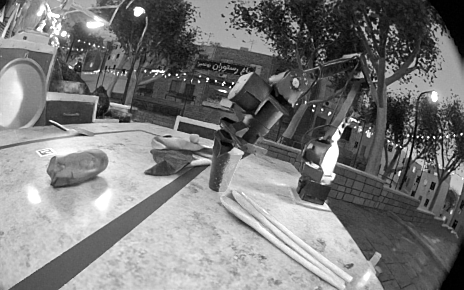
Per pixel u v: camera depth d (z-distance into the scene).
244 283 0.148
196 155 0.679
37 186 0.157
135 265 0.135
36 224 0.098
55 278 0.060
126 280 0.111
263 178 0.591
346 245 0.233
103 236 0.154
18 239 0.056
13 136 0.227
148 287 0.114
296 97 0.303
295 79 0.291
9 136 0.209
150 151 0.536
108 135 0.617
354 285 0.123
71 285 0.068
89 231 0.150
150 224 0.215
